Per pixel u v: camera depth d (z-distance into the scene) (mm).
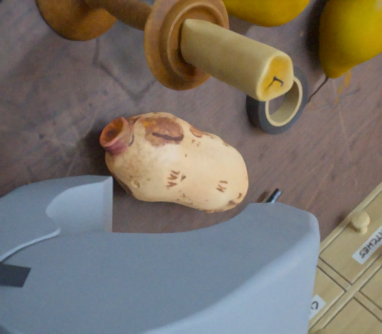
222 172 328
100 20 286
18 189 140
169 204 394
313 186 500
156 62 175
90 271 95
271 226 128
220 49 151
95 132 327
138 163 296
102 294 87
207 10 173
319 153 482
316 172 493
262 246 112
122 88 326
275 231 124
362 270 509
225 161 333
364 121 505
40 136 306
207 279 95
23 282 89
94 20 282
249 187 442
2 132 291
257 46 141
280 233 123
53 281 91
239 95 389
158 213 391
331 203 532
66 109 309
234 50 146
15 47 275
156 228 396
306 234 127
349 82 462
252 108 390
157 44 171
